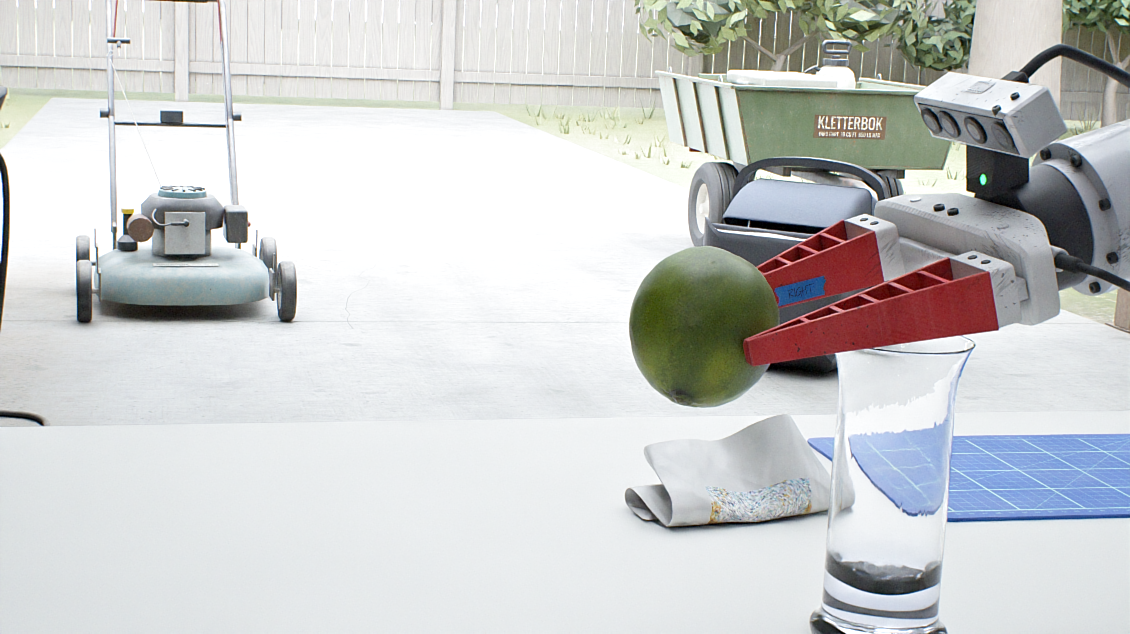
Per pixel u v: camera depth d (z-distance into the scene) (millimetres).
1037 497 1256
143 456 1269
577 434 1388
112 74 6196
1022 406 4763
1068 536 1175
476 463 1289
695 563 1082
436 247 7241
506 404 4514
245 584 1008
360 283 6271
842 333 783
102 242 6964
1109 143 845
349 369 4846
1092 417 1530
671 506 1169
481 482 1240
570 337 5446
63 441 1300
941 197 879
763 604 1013
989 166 835
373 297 5997
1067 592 1060
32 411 4226
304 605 978
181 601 976
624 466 1299
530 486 1235
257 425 1372
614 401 4603
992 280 774
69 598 973
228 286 5433
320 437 1344
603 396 4655
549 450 1336
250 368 4803
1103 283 856
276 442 1323
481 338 5367
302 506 1164
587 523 1154
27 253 6605
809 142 6805
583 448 1346
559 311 5889
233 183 6081
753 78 6878
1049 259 780
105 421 4161
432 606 985
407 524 1134
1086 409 4762
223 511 1145
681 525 1149
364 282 6296
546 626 962
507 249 7275
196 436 1331
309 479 1228
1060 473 1325
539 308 5929
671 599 1014
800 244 893
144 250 5690
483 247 7302
